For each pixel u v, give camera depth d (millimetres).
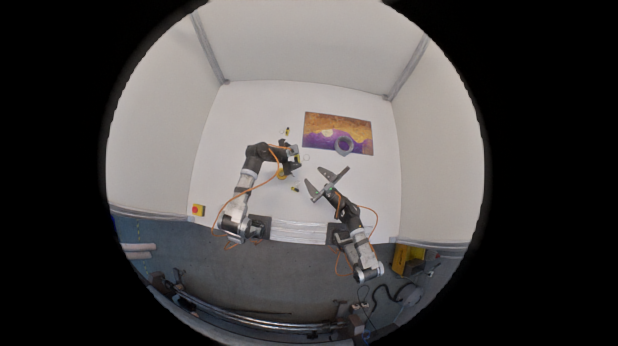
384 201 903
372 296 1317
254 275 1441
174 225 1542
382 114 1051
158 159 600
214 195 911
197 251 1480
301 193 918
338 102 1065
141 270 1226
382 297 1316
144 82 340
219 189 920
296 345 534
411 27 333
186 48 531
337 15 493
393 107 1049
